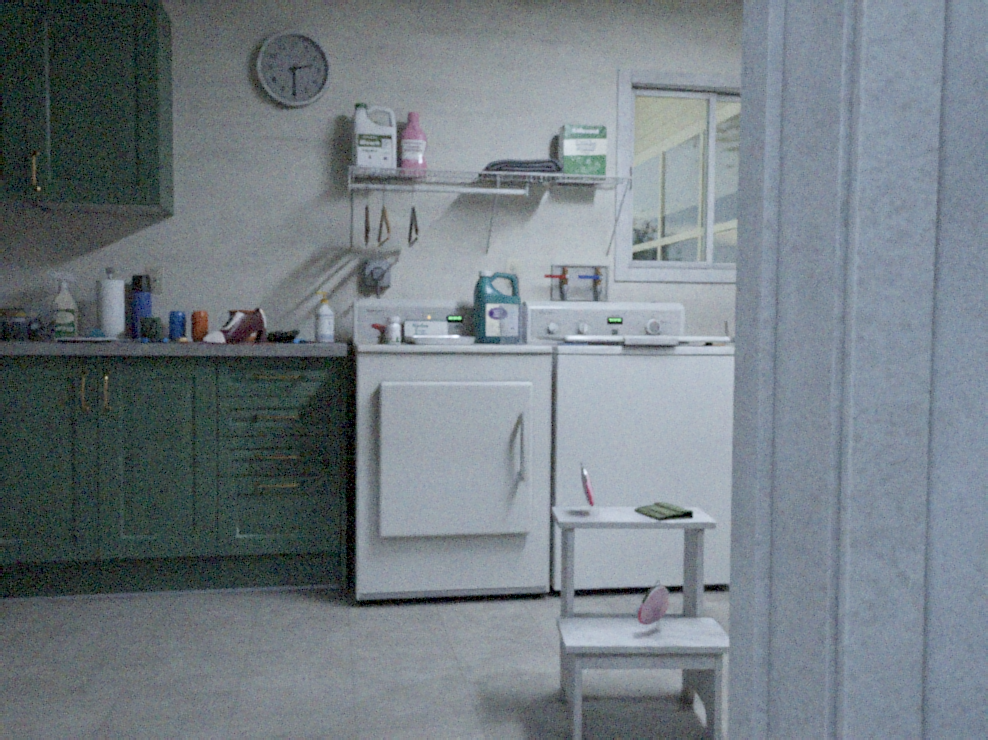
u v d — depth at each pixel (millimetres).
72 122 3524
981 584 629
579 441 3448
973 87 610
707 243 4364
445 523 3322
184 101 3900
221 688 2597
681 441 3514
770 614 690
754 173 688
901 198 593
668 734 2329
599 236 4224
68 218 3848
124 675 2692
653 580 3523
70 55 3512
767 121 671
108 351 3309
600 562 3485
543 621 3198
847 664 603
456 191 3816
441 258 4110
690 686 2509
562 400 3430
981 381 622
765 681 692
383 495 3280
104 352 3307
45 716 2417
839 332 604
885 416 599
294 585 3561
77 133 3529
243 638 3006
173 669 2738
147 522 3399
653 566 3520
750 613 694
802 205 643
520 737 2302
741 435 737
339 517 3512
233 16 3916
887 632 606
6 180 3496
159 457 3395
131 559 3458
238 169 3949
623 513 2492
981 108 612
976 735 634
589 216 4212
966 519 625
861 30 585
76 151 3531
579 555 3470
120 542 3386
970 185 614
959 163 612
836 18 602
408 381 3317
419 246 4091
